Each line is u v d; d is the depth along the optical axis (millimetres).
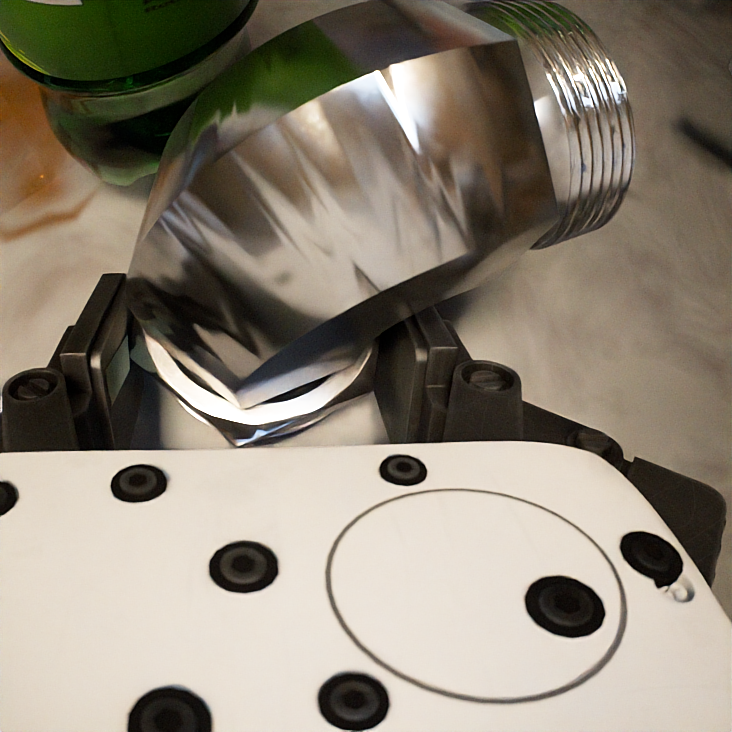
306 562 56
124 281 129
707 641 50
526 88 71
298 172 70
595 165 80
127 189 175
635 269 198
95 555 54
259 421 126
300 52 75
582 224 89
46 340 161
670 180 211
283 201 72
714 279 205
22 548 53
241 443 127
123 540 56
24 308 162
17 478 64
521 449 79
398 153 70
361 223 73
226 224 75
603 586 56
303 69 72
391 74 66
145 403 163
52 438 82
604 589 56
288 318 80
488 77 69
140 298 93
